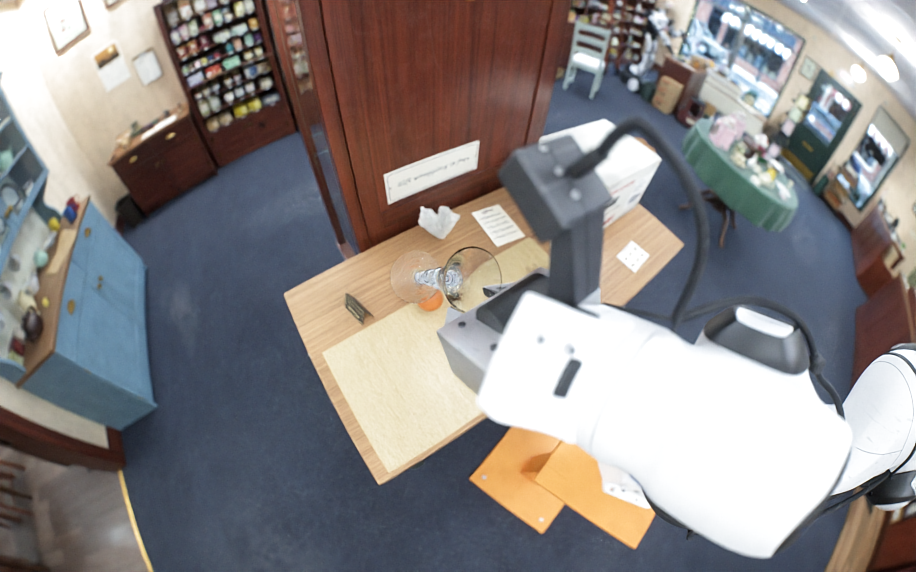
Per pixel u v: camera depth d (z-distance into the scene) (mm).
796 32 1986
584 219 138
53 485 867
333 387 675
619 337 150
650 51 3439
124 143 1699
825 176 2804
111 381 1053
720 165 1643
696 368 119
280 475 1289
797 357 103
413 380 687
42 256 889
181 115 1930
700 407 103
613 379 140
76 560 621
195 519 1086
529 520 1202
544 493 1270
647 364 133
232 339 1672
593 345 146
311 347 726
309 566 1053
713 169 1703
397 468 586
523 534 1175
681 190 2553
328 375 690
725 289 1922
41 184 823
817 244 2359
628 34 4282
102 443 1050
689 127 3401
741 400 92
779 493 60
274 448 1360
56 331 742
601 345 147
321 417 1466
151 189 2165
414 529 1193
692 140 1896
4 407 414
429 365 707
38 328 671
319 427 1437
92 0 737
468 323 243
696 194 105
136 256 1798
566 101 3414
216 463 1276
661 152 101
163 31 1360
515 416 143
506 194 1024
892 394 68
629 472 132
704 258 121
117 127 1763
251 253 2028
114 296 1356
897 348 109
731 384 100
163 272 1937
